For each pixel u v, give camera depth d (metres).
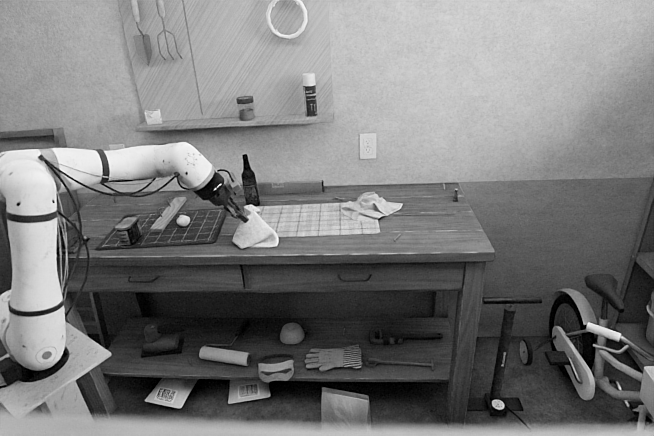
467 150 1.881
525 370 2.095
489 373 2.096
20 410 1.140
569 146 1.837
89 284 1.639
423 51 1.716
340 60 1.756
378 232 1.573
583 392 1.745
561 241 2.040
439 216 1.659
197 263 1.521
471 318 1.567
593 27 1.625
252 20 1.700
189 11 1.702
